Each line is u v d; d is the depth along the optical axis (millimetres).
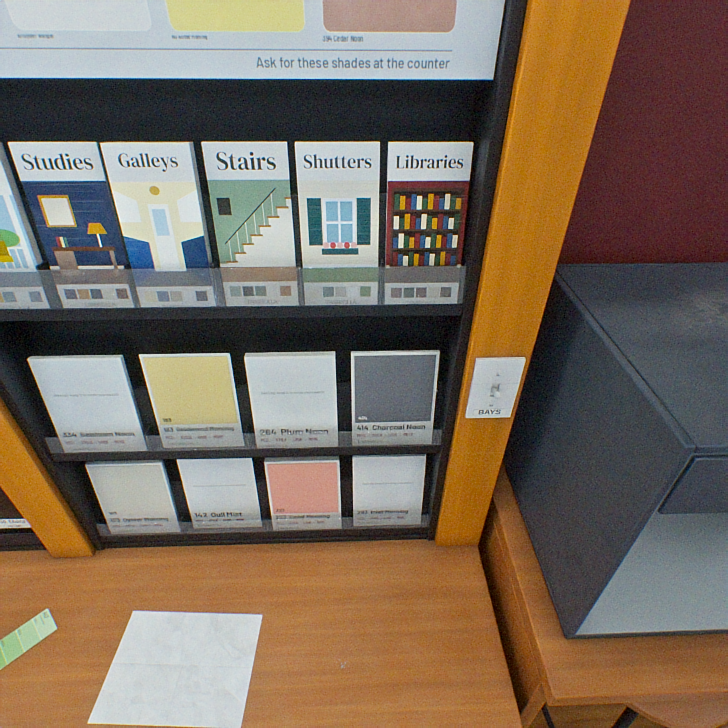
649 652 701
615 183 735
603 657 695
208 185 569
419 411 787
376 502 936
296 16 442
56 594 873
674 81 652
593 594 620
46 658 787
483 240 567
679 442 452
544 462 769
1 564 919
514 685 814
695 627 705
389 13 443
